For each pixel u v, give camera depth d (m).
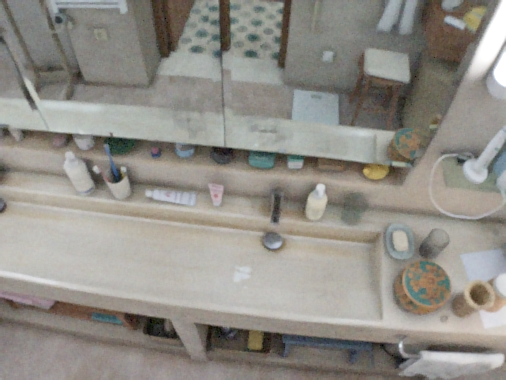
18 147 1.360
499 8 0.740
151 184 1.437
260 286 1.293
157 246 1.396
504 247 1.302
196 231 1.439
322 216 1.388
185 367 1.938
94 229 1.434
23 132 1.394
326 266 1.368
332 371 1.935
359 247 1.416
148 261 1.344
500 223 1.381
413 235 1.354
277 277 1.324
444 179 1.220
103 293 1.235
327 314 1.220
